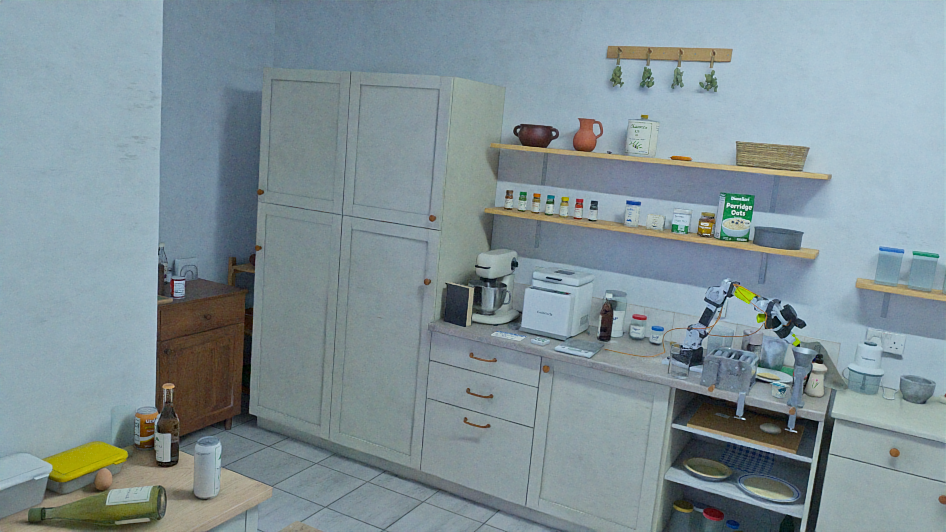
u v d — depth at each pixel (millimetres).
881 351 3210
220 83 4531
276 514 3588
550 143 4025
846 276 3408
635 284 3882
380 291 3955
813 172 3429
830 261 3433
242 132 4745
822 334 3481
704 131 3639
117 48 2007
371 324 4006
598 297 3981
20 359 1908
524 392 3601
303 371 4272
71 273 1993
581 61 3896
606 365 3345
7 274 1846
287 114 4133
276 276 4295
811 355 2945
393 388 3980
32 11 1800
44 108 1861
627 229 3645
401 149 3801
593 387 3437
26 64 1807
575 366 3460
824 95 3375
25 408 1940
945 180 3189
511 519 3734
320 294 4153
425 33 4321
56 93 1882
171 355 3978
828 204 3413
